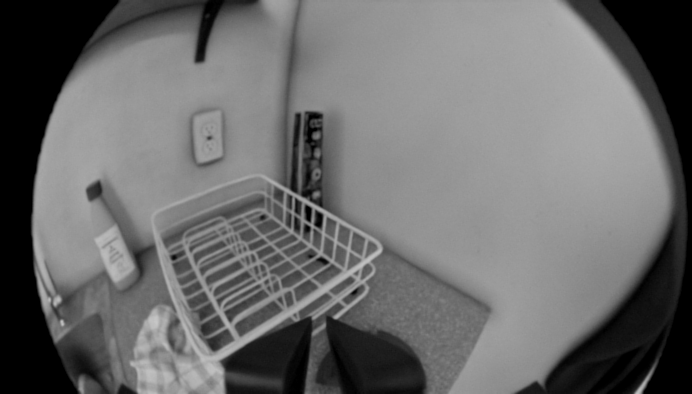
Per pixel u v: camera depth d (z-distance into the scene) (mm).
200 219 509
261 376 55
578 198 231
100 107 169
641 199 133
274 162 625
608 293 208
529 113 244
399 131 399
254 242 483
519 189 298
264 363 61
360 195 516
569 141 215
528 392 51
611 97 126
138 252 378
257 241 487
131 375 158
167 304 300
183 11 205
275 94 523
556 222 268
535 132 249
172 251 411
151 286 318
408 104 367
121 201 306
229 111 451
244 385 52
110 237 236
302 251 444
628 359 113
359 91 417
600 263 219
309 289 398
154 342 229
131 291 288
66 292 148
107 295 245
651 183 106
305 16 410
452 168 362
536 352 338
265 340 81
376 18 321
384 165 448
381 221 503
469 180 350
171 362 213
